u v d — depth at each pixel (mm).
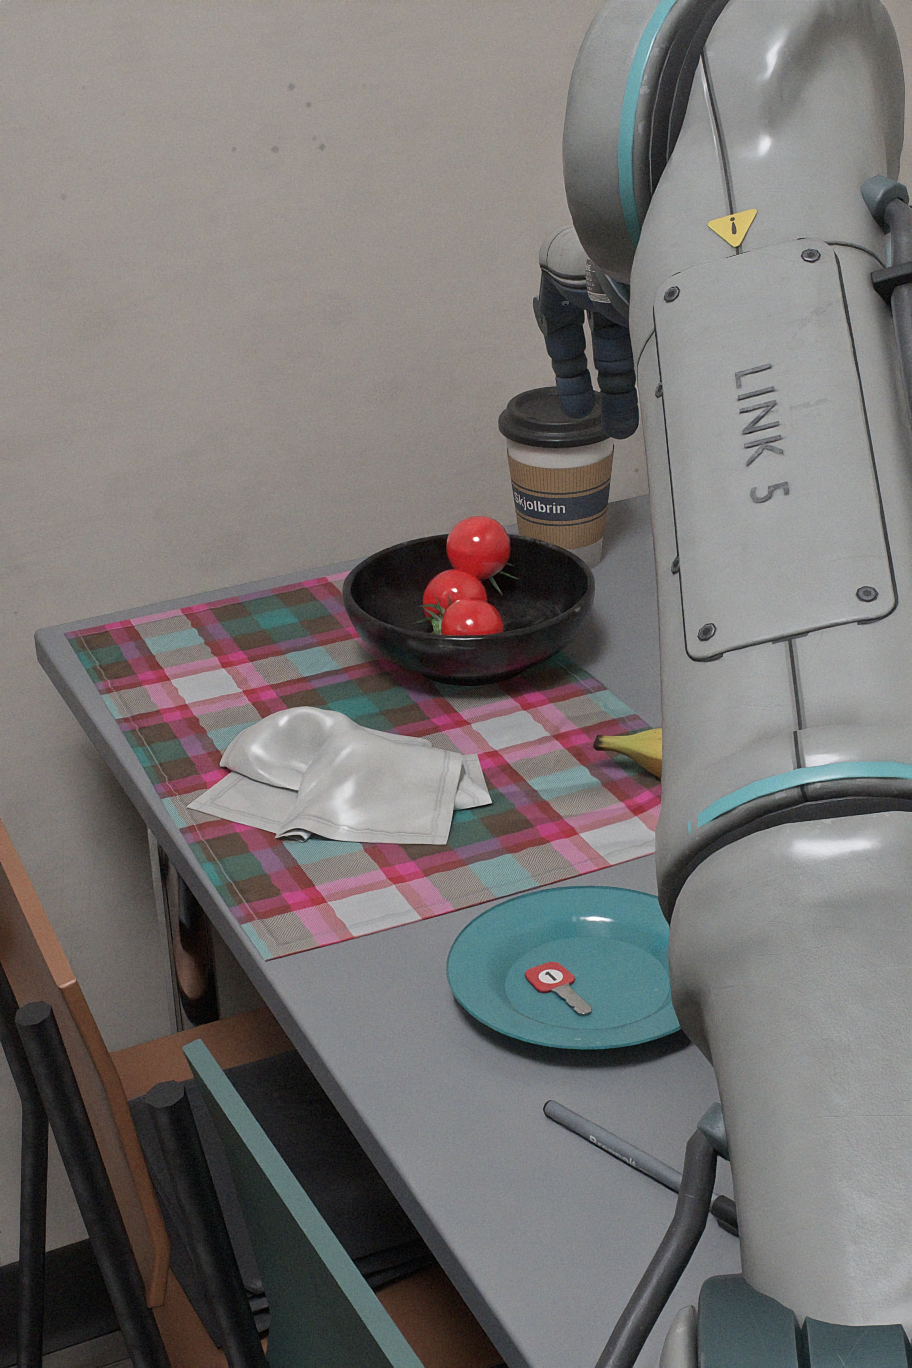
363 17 1644
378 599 1579
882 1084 384
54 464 1686
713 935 403
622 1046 1143
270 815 1386
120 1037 1927
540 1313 1003
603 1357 410
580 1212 1061
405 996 1218
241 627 1621
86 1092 1357
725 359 491
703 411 485
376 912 1290
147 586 1761
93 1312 2035
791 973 393
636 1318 411
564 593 1574
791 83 527
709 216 519
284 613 1639
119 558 1741
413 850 1347
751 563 455
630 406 797
